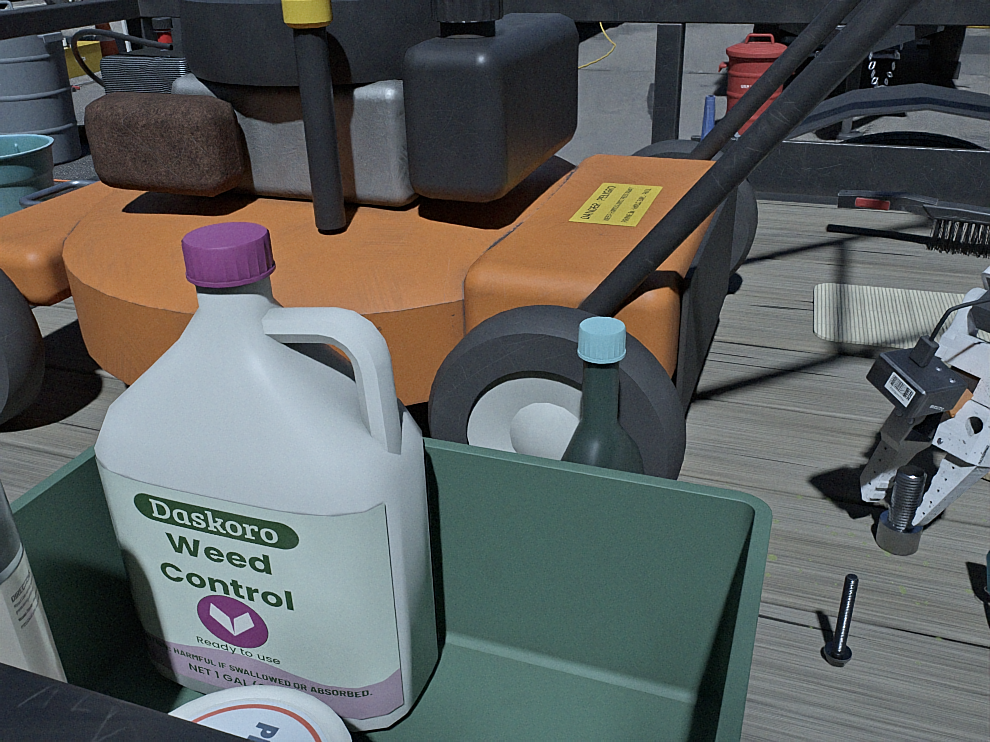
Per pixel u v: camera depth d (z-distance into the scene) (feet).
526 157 2.601
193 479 1.555
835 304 3.562
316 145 2.408
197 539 1.615
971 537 2.264
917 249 4.130
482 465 1.765
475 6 2.355
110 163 2.655
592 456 1.816
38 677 0.565
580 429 1.845
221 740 0.515
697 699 1.804
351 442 1.509
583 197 2.838
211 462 1.530
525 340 2.011
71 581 1.777
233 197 2.828
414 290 2.354
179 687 1.876
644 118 15.258
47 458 2.719
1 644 1.295
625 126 14.740
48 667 1.392
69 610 1.780
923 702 1.804
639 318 2.194
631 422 2.008
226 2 2.460
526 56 2.494
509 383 2.098
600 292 2.171
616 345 1.738
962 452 2.020
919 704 1.799
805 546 2.250
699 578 1.696
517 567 1.839
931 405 1.891
